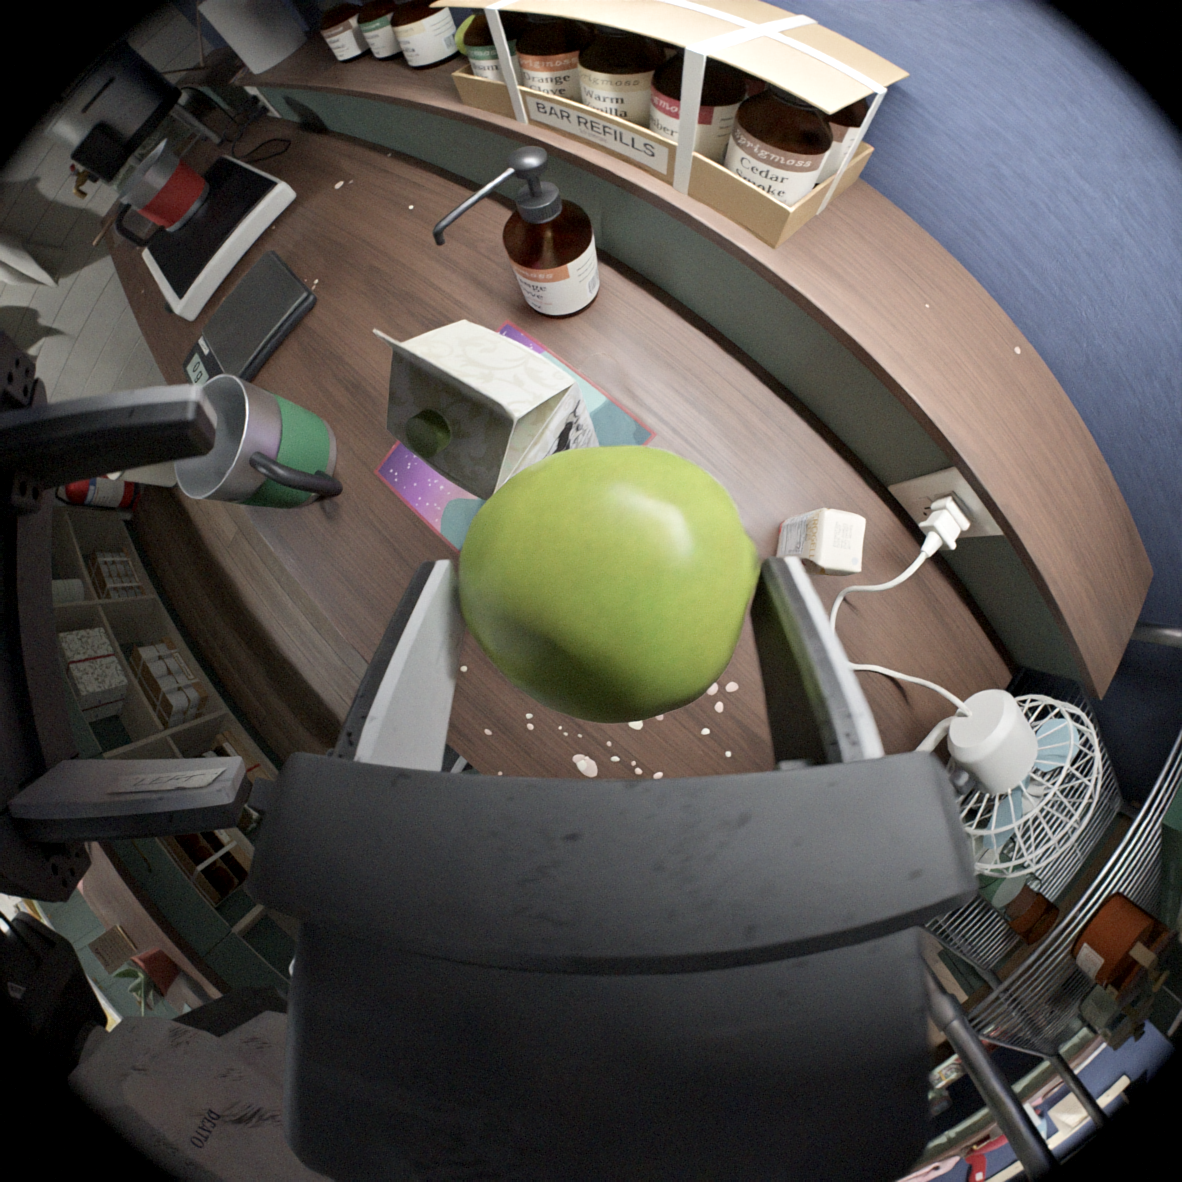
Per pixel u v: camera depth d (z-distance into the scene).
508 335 0.412
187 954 0.496
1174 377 0.120
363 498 0.428
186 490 0.290
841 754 0.067
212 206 0.366
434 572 0.108
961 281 0.244
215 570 1.395
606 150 0.249
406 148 0.390
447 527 0.423
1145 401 0.162
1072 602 0.250
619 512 0.087
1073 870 0.477
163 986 0.411
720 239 0.261
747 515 0.410
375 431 0.424
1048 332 0.219
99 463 0.055
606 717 0.105
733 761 0.420
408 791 0.053
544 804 0.053
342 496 0.429
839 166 0.210
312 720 1.394
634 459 0.095
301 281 0.403
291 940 0.975
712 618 0.092
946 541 0.305
